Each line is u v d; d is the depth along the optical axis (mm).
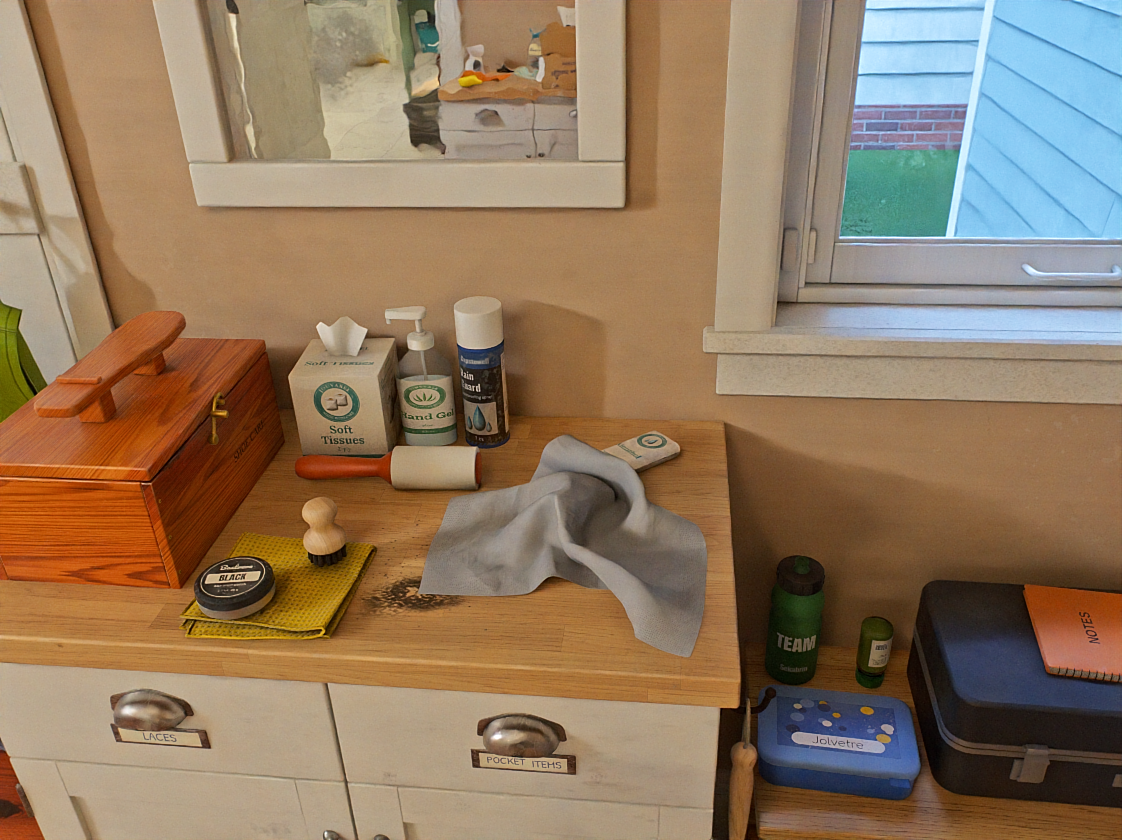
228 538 1110
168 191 1242
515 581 1021
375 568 1052
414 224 1225
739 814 1091
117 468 960
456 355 1310
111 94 1188
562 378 1309
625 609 965
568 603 991
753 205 1146
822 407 1285
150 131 1205
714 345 1226
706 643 933
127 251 1291
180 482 1022
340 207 1225
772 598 1347
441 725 997
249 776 1074
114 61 1167
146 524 991
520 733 962
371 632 962
